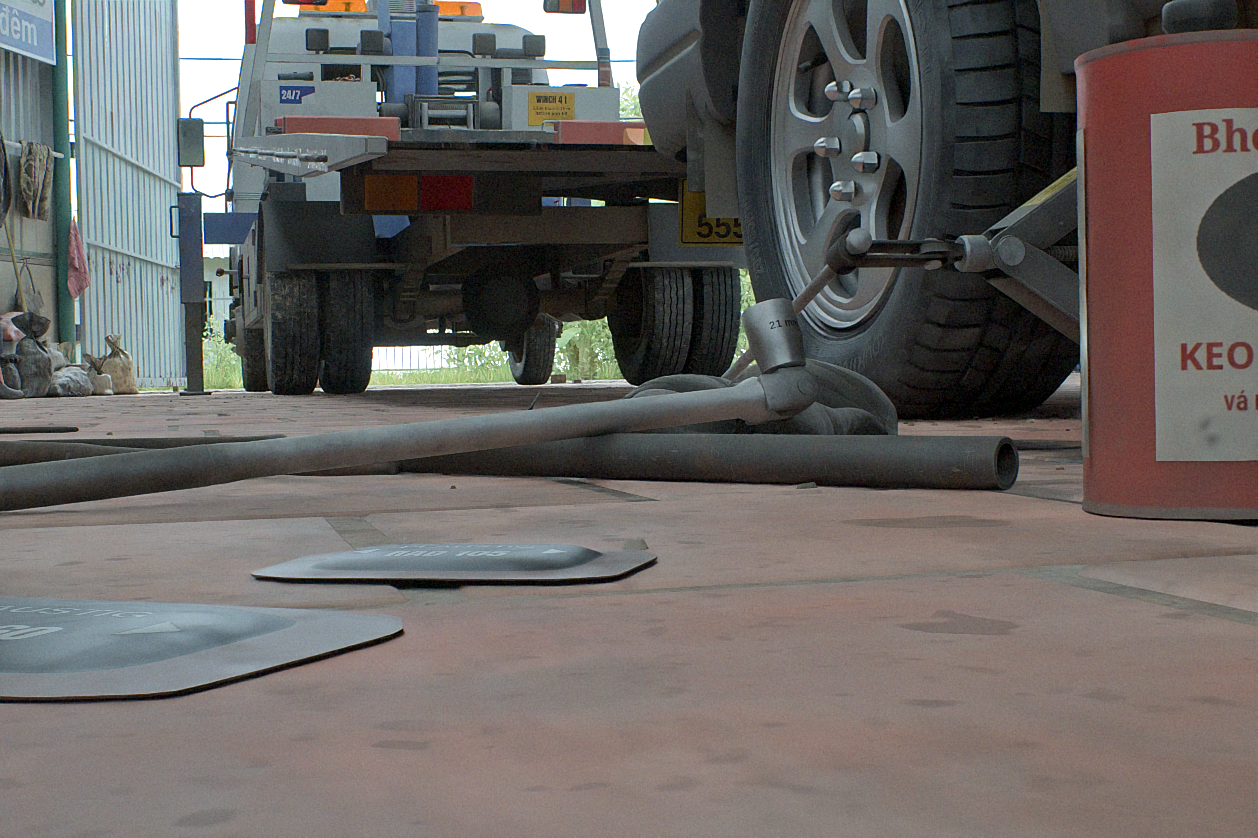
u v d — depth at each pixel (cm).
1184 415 54.9
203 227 896.7
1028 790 20.6
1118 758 22.1
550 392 582.0
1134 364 56.0
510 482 84.2
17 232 1120.7
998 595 38.5
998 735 23.7
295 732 25.0
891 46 170.8
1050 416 173.6
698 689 27.7
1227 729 23.7
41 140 1170.8
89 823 19.9
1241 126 54.2
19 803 21.0
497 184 374.7
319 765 22.8
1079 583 41.5
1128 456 56.4
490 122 837.3
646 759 22.7
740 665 30.0
